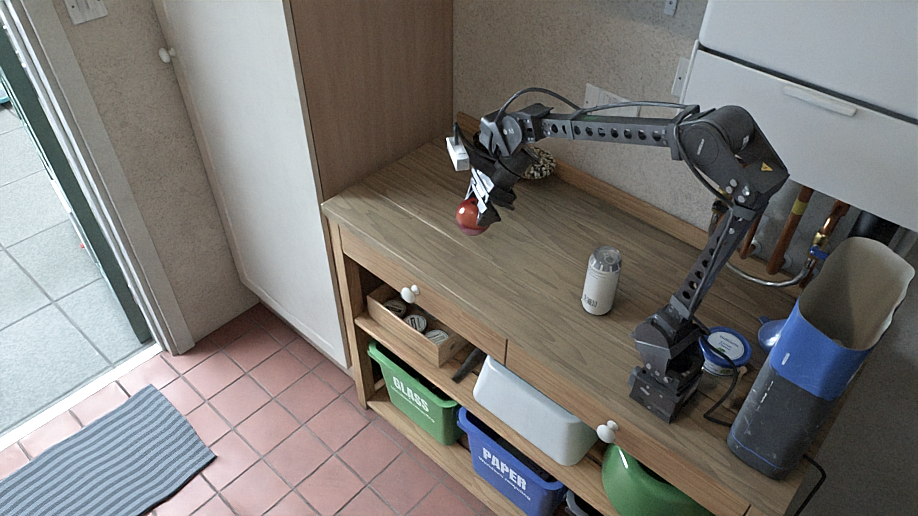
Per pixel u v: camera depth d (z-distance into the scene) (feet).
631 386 4.035
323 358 7.734
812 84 3.142
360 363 6.684
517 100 5.689
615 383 4.156
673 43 4.466
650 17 4.482
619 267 4.286
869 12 2.743
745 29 3.110
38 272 8.608
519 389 5.166
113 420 7.014
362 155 5.627
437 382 5.728
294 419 7.122
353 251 5.489
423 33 5.504
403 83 5.601
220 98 5.759
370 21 5.004
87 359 7.617
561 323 4.509
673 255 5.055
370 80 5.290
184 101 6.271
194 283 7.418
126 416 7.058
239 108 5.611
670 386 3.854
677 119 3.037
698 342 3.861
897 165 2.970
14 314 8.076
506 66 5.576
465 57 5.846
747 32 3.111
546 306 4.620
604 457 5.171
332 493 6.523
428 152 5.963
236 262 7.646
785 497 3.634
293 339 7.928
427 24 5.491
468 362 5.883
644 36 4.583
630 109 4.925
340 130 5.293
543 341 4.387
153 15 5.711
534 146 5.833
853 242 3.495
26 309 8.140
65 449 6.755
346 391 7.414
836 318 3.824
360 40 5.016
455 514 6.407
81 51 5.409
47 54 5.192
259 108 5.368
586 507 5.906
